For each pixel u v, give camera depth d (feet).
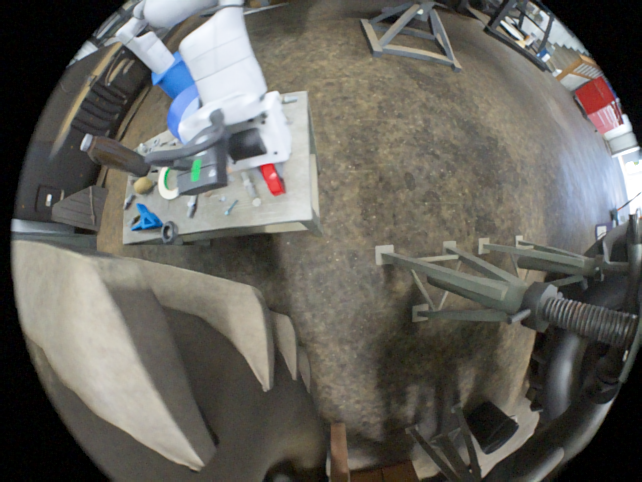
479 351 2.839
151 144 1.196
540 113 2.839
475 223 2.839
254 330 0.953
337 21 2.839
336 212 2.839
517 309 0.886
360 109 2.839
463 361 2.839
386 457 2.839
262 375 0.898
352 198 2.839
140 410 0.181
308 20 2.839
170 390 0.272
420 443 2.345
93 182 2.473
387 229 2.839
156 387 0.236
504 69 2.839
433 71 2.839
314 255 2.839
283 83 2.839
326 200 2.839
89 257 0.190
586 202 2.839
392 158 2.839
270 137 0.709
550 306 0.631
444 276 1.594
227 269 2.839
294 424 1.171
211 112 0.418
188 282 0.873
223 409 0.492
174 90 1.456
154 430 0.183
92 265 0.184
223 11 0.207
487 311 1.264
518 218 2.839
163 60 0.951
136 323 0.252
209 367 0.569
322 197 2.839
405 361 2.839
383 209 2.839
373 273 2.839
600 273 0.702
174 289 0.799
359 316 2.839
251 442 0.515
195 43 0.263
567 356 1.636
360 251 2.839
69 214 1.691
